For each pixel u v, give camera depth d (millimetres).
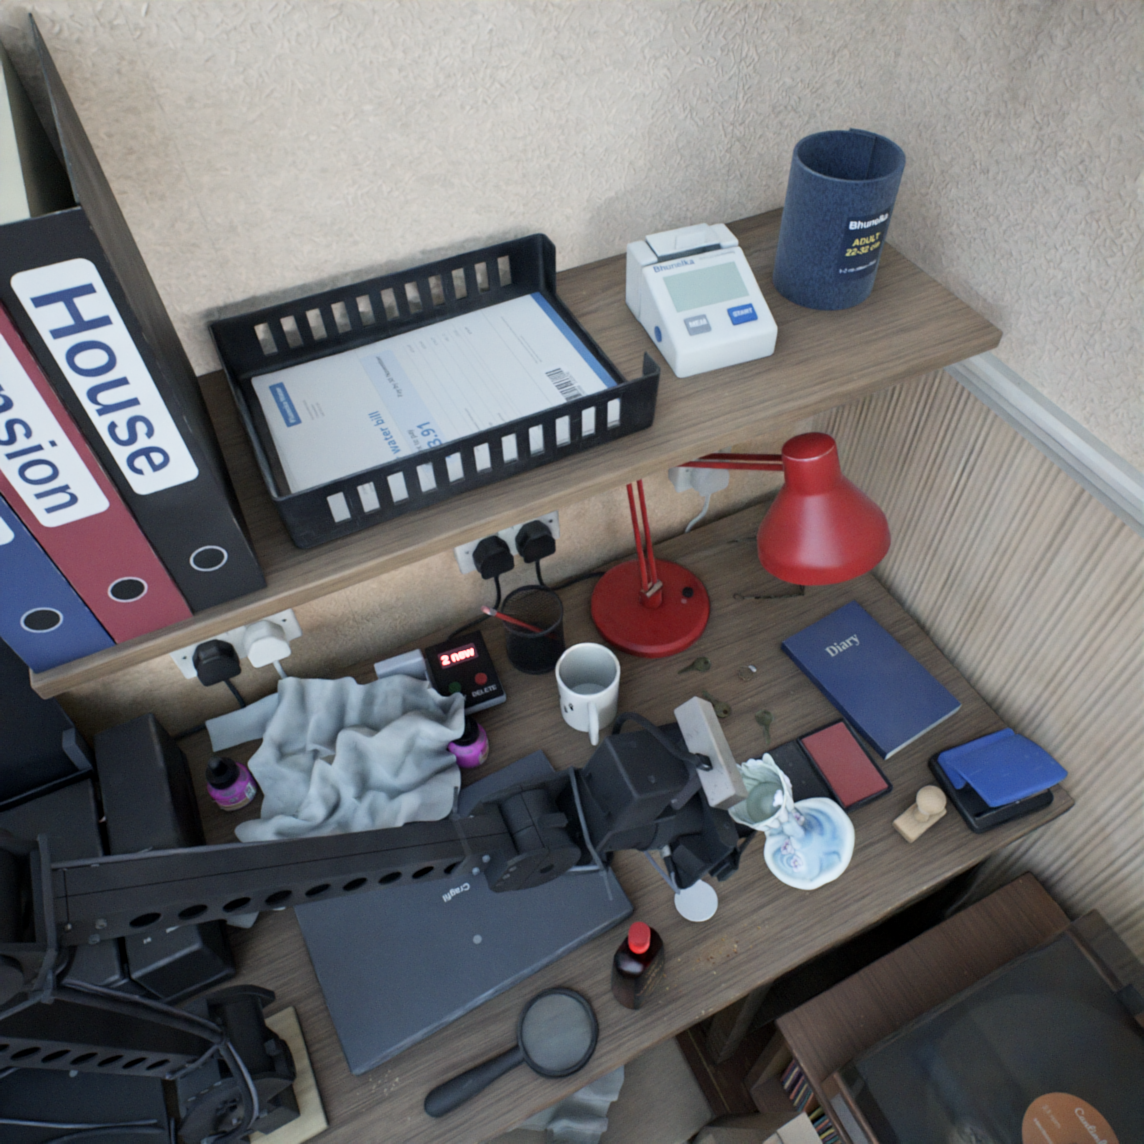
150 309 621
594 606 1275
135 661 665
